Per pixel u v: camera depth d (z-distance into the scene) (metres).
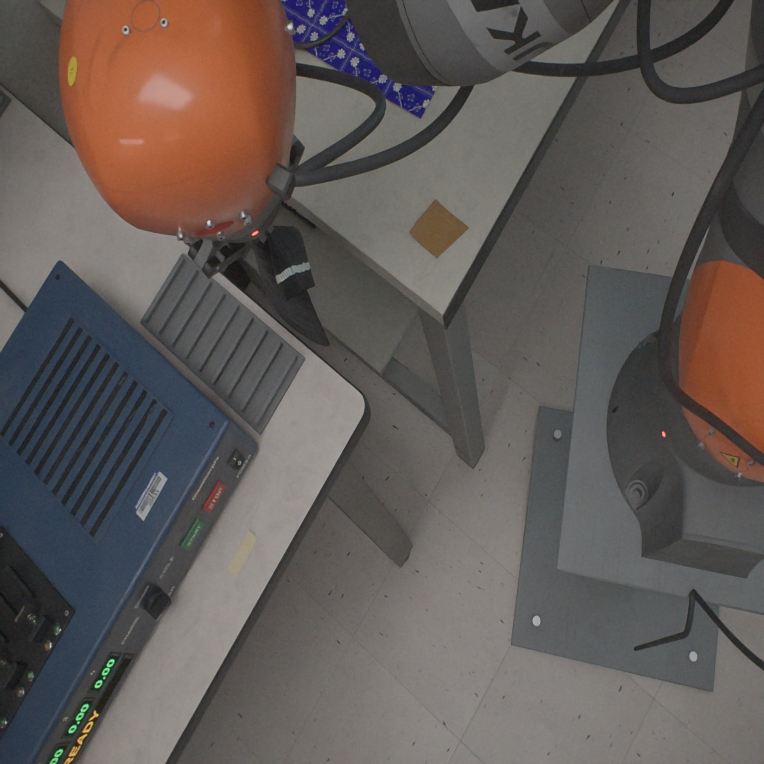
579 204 1.844
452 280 0.877
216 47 0.344
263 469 0.863
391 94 0.947
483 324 1.815
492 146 0.909
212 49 0.343
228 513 0.858
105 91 0.340
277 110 0.376
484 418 1.761
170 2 0.344
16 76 1.134
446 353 1.116
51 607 0.755
